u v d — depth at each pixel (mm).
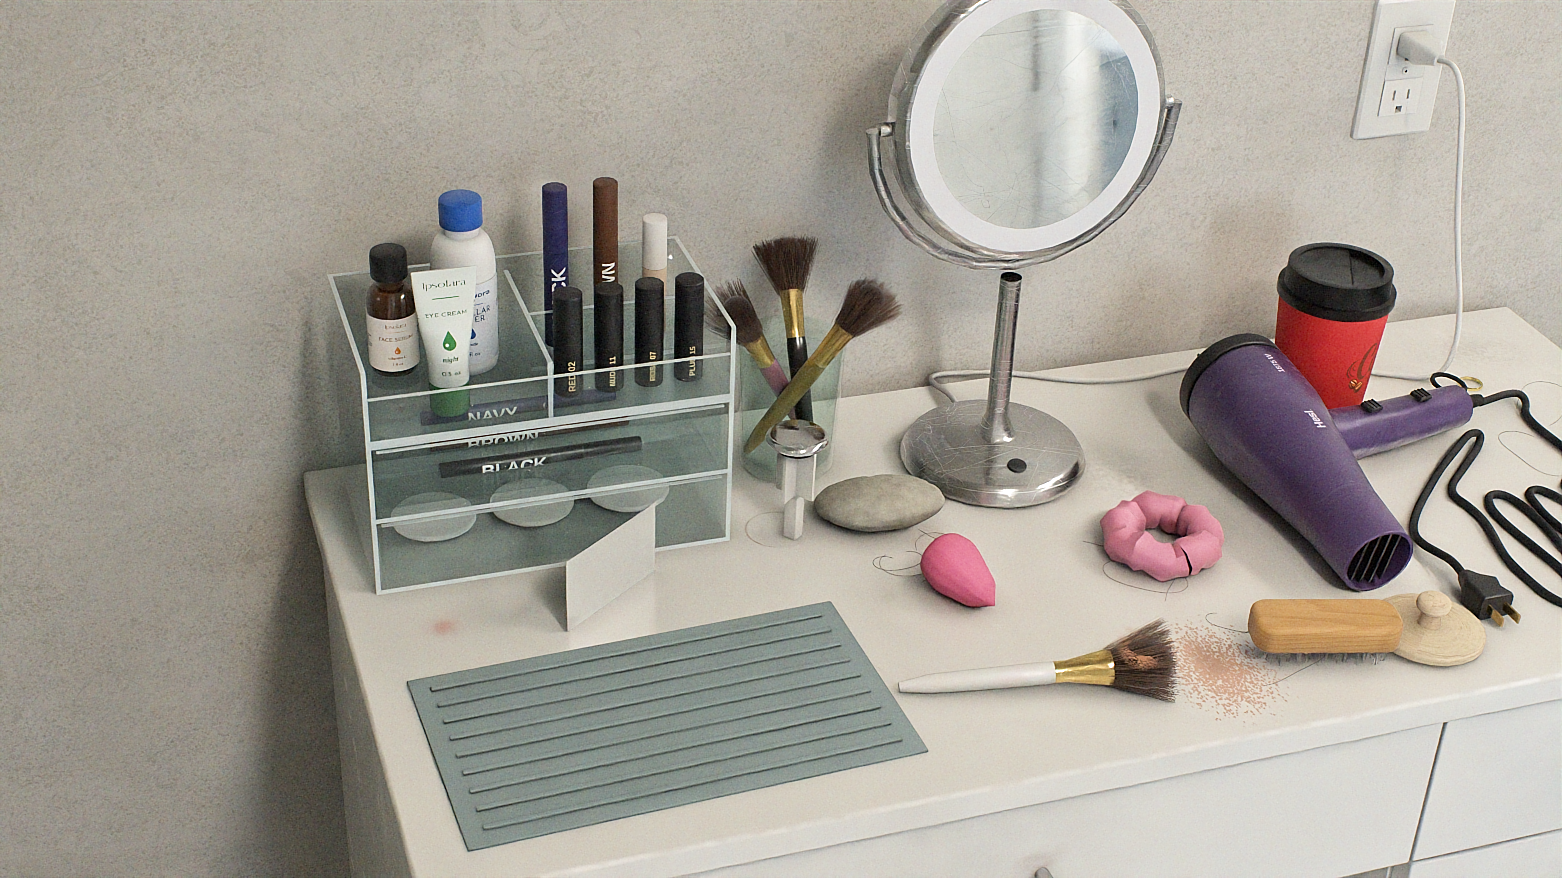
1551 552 1510
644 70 1481
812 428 1452
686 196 1541
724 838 1227
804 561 1464
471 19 1422
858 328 1491
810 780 1272
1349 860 1433
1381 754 1388
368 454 1356
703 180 1539
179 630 1589
